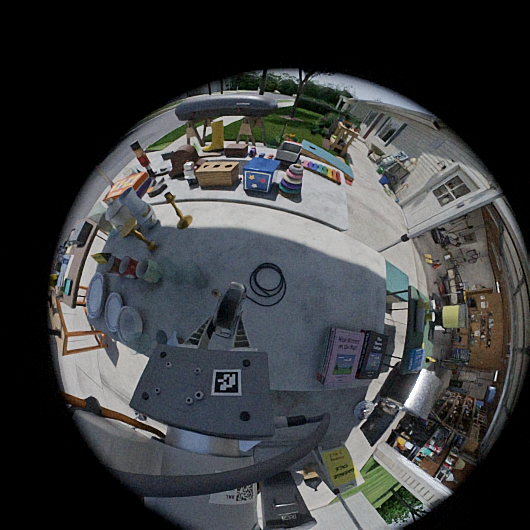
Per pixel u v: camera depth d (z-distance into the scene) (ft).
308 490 3.826
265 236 1.600
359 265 1.948
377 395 5.011
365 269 1.978
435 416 5.288
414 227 6.017
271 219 1.630
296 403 4.033
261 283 1.565
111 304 0.857
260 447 3.564
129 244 0.995
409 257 6.288
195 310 1.355
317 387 1.676
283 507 1.444
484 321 5.159
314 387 1.665
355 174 5.848
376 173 7.003
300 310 1.665
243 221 1.533
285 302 1.624
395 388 4.742
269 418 0.201
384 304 2.057
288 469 3.716
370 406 4.416
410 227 6.387
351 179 5.301
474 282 8.898
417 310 2.427
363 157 7.096
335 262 1.831
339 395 4.454
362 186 5.791
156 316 1.194
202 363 0.271
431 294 7.099
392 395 4.633
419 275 6.545
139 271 0.930
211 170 1.068
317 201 1.845
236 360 0.302
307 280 1.707
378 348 1.734
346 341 1.586
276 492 2.220
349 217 5.049
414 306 2.508
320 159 4.391
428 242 8.193
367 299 1.948
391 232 5.929
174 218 1.252
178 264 1.300
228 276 1.471
